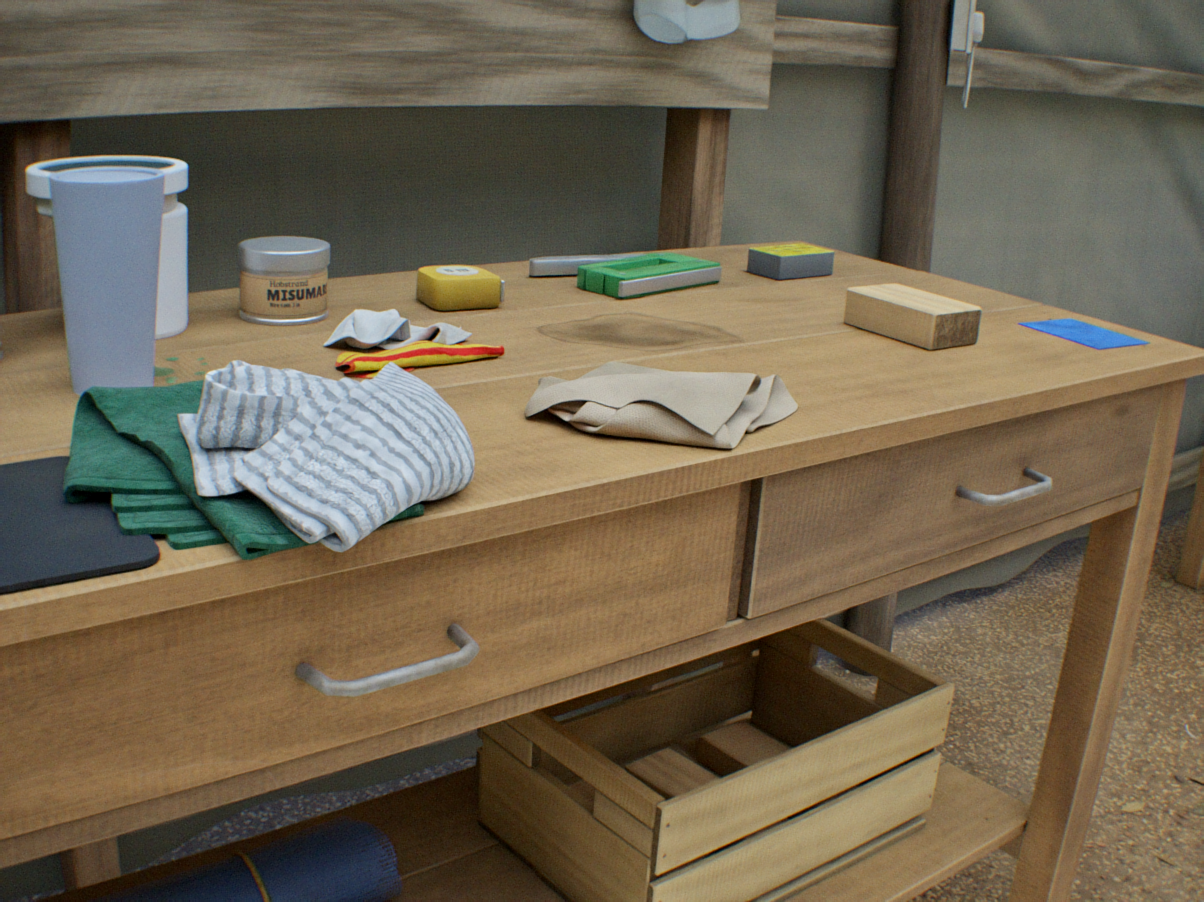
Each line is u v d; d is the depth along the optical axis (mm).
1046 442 1275
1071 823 1591
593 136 1850
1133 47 2650
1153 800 2097
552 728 1417
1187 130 2879
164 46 1305
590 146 1851
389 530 805
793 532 1065
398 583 837
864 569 1141
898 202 2180
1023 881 1654
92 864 1548
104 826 758
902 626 2701
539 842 1472
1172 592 2937
